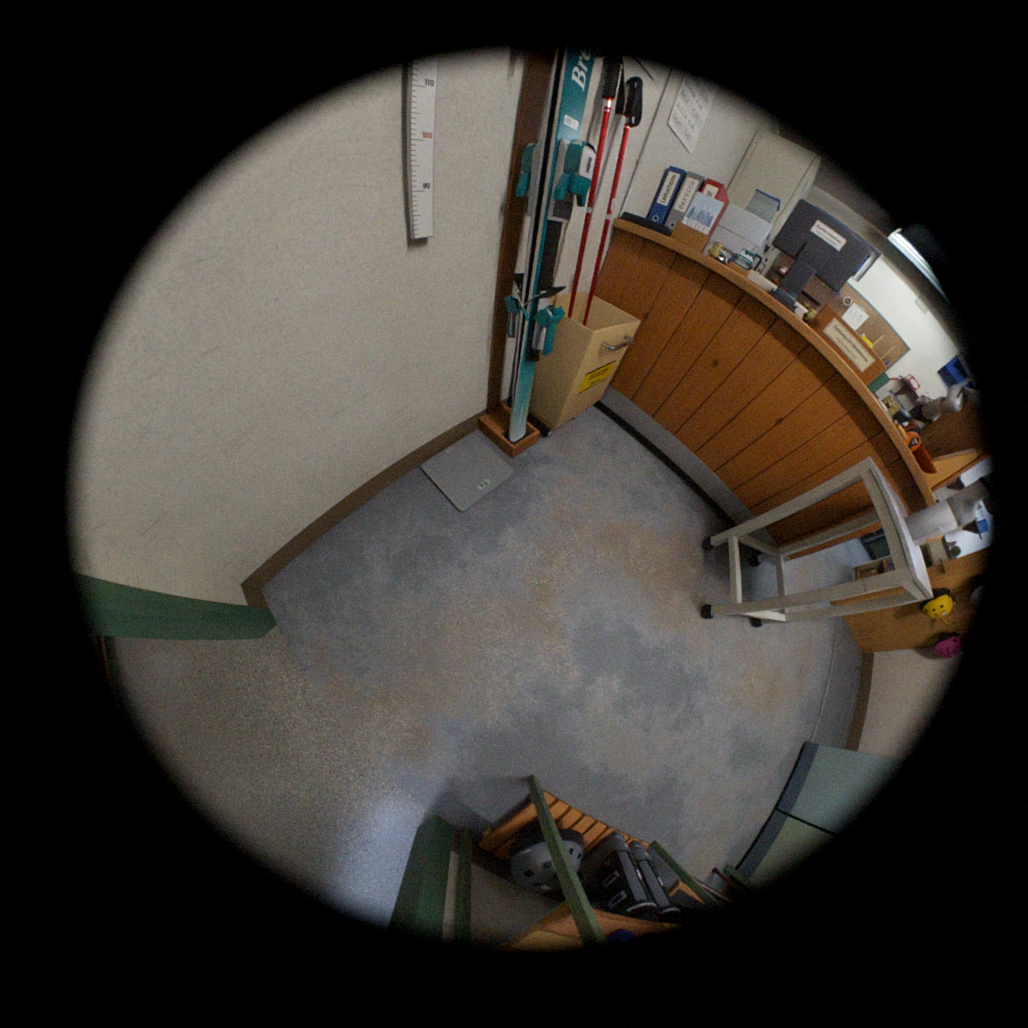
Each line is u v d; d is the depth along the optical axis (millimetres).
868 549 1526
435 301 504
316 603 677
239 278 165
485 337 733
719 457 974
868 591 288
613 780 549
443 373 731
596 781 545
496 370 894
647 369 982
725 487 1028
